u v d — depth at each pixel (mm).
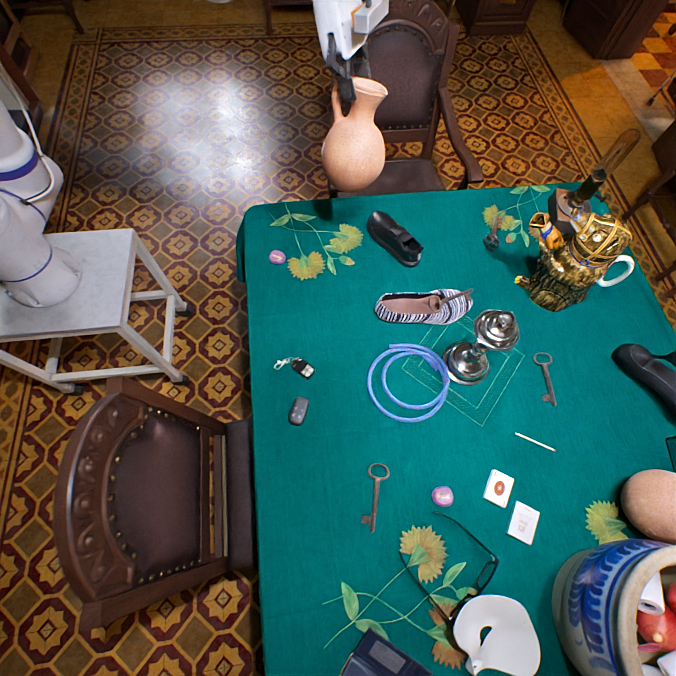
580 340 962
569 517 792
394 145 2283
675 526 682
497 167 2254
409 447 833
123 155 2143
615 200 2196
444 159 2258
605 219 799
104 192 2028
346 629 695
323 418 849
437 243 1061
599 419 880
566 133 2411
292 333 928
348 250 1035
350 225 1070
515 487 810
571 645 638
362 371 898
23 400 1565
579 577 650
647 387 919
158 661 1249
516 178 2225
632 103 2571
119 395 686
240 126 2284
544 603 728
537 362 923
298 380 881
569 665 691
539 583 741
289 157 2198
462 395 887
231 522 1015
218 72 2481
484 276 1025
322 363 901
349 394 874
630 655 520
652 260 2032
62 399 1575
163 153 2164
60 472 556
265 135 2263
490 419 867
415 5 1170
